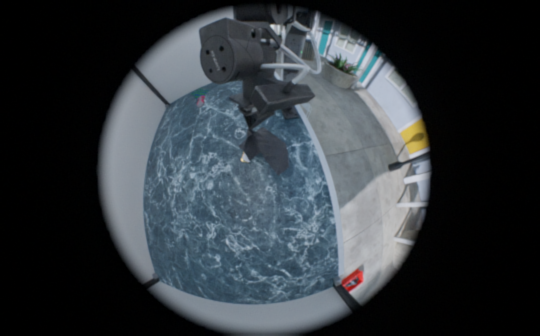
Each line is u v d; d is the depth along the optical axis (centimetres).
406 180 95.5
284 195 32.9
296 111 41.5
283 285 22.8
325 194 31.9
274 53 9.0
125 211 20.9
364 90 193.9
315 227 29.0
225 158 37.8
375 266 66.5
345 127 143.7
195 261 26.3
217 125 43.1
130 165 28.7
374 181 112.8
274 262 26.3
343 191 114.6
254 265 26.3
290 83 8.9
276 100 9.8
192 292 20.3
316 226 29.1
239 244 28.8
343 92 178.8
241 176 35.5
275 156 35.9
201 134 42.4
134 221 24.6
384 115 158.5
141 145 37.1
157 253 25.7
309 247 27.1
